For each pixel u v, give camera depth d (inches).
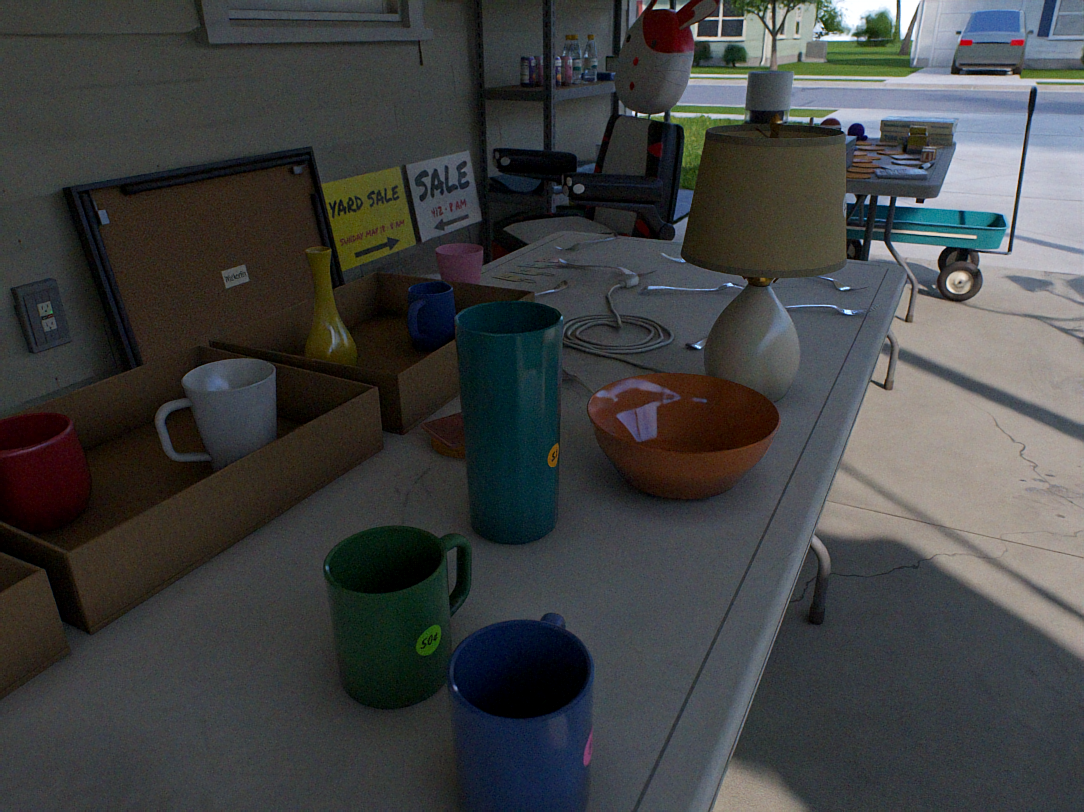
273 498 30.08
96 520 29.91
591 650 23.75
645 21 104.79
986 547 78.74
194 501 26.90
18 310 74.88
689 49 100.42
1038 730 58.12
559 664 19.26
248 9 94.49
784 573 27.12
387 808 18.95
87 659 23.56
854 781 54.28
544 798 17.34
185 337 88.54
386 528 22.84
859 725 58.66
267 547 28.66
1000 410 107.10
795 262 34.54
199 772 19.92
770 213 34.02
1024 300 150.61
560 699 19.66
